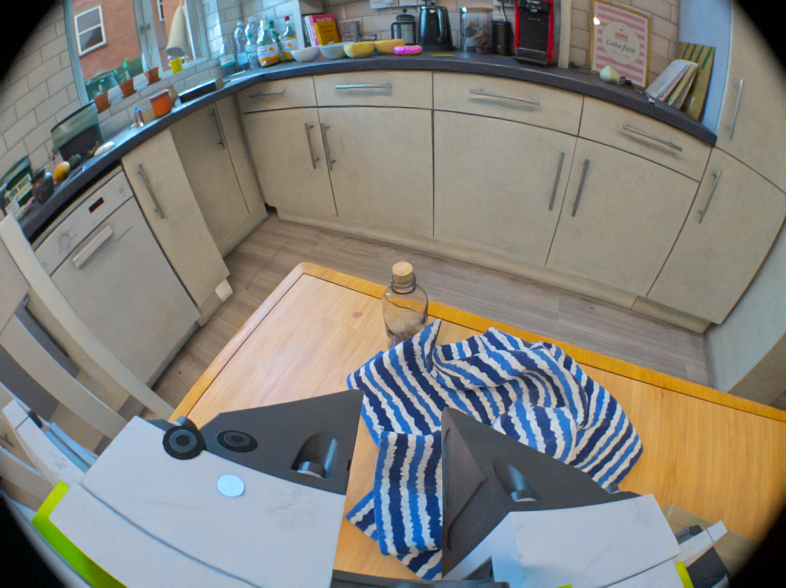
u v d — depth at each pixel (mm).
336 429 73
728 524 110
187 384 1103
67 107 677
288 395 284
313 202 1553
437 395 275
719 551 88
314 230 1760
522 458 73
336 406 88
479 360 262
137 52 918
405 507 197
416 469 226
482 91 838
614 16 731
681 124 585
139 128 773
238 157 1456
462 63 812
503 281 1404
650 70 828
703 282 869
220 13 1209
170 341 1082
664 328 1129
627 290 1104
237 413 64
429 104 980
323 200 1515
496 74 795
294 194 1568
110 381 801
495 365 254
